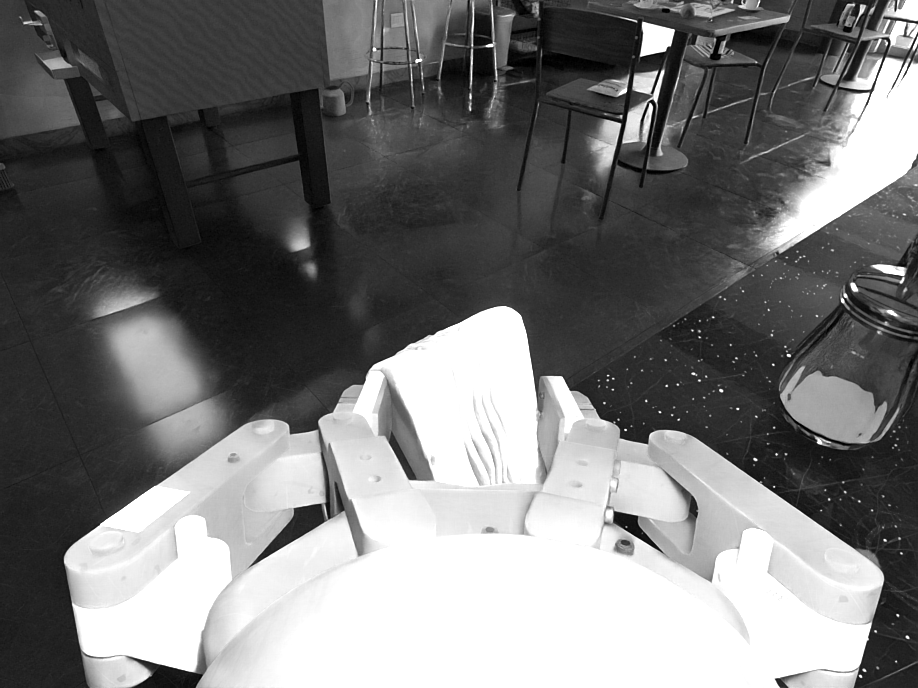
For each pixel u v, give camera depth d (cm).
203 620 9.2
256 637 5.8
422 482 12.4
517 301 217.4
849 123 391.5
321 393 176.3
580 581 5.5
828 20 554.7
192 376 179.8
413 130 349.3
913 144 365.0
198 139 325.4
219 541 11.1
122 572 9.3
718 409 46.7
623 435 44.2
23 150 300.7
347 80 396.9
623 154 327.1
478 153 325.9
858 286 38.4
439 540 6.1
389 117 365.0
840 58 488.8
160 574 10.2
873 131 380.9
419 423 16.5
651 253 248.5
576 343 199.6
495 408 18.1
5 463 152.1
